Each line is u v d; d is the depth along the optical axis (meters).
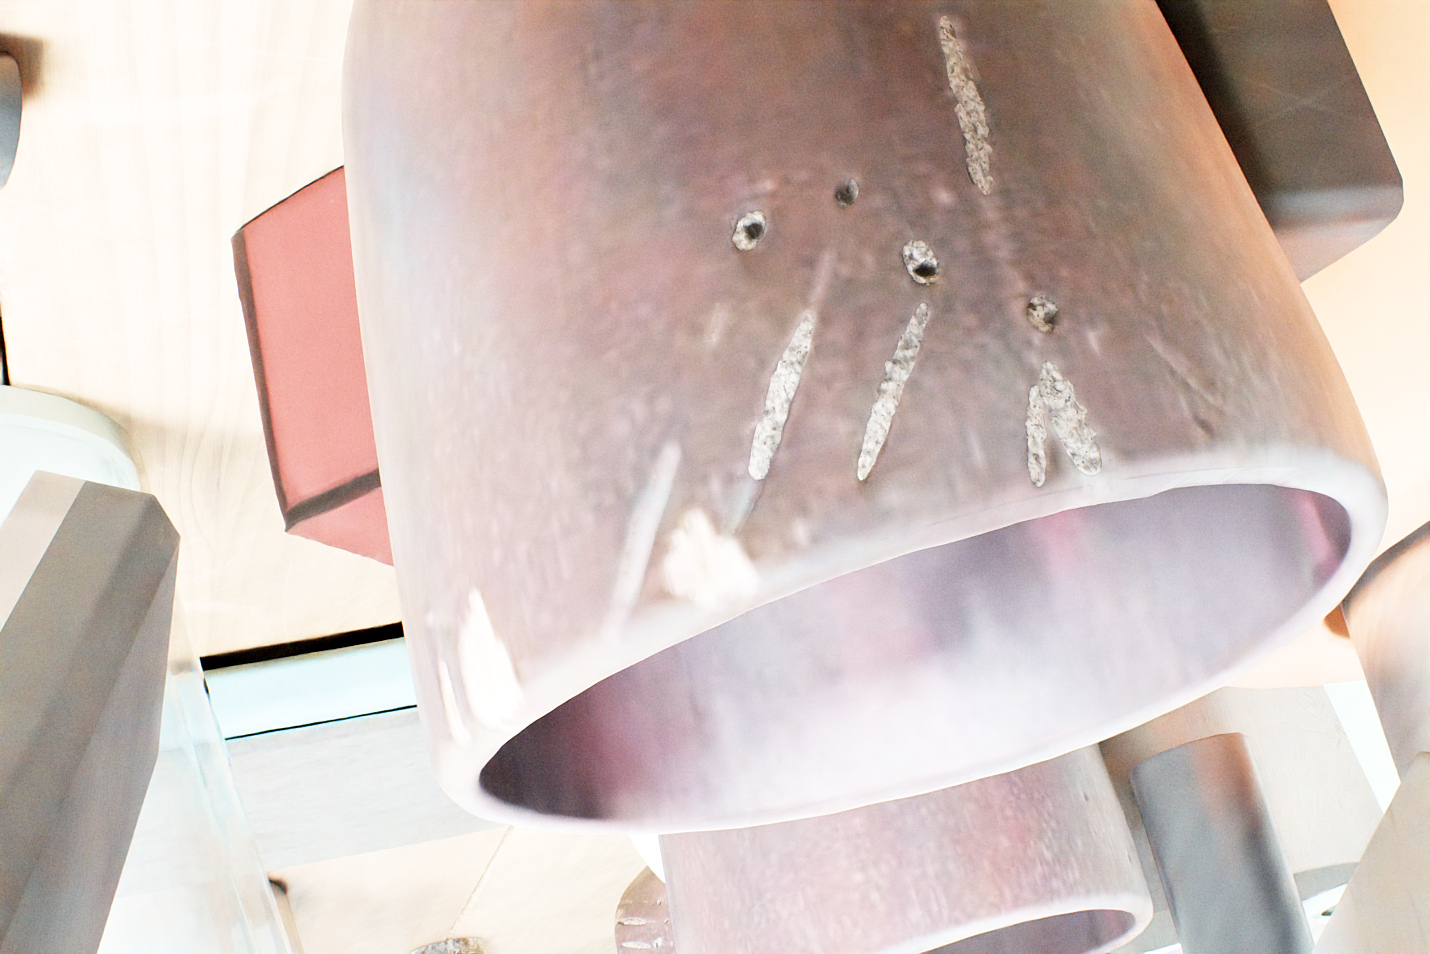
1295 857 0.465
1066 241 0.172
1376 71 0.266
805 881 0.389
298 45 0.291
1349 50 0.269
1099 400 0.165
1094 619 0.242
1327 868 0.518
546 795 0.223
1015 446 0.162
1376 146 0.263
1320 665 0.355
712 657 0.248
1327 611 0.217
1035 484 0.161
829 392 0.163
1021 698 0.245
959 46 0.180
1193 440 0.167
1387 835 0.132
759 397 0.164
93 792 0.106
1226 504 0.229
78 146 0.299
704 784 0.241
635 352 0.170
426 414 0.187
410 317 0.191
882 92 0.176
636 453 0.167
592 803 0.230
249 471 0.416
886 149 0.173
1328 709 0.507
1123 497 0.165
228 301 0.352
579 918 0.925
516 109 0.184
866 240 0.169
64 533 0.114
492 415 0.178
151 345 0.359
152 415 0.383
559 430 0.172
